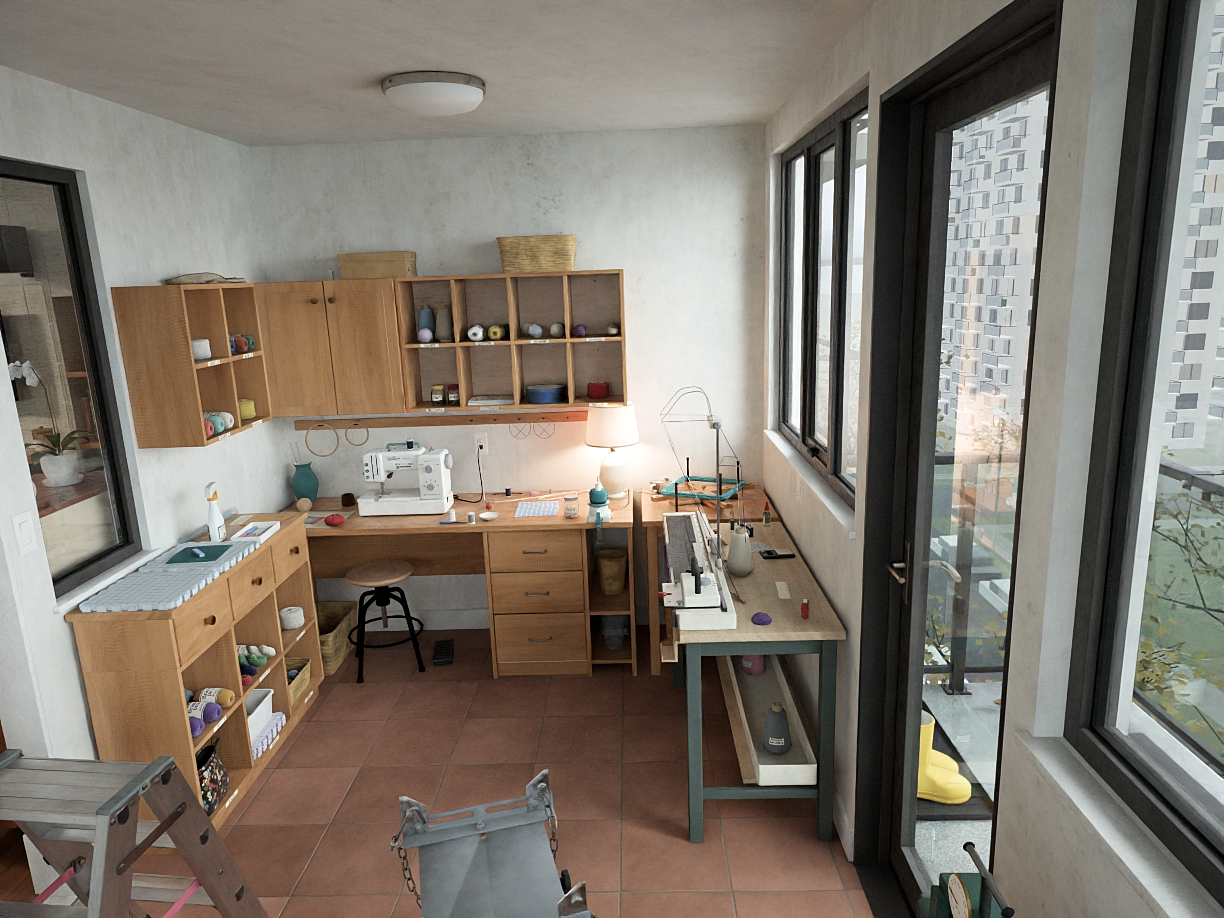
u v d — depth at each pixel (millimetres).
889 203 2088
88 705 2613
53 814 1723
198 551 2950
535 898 1441
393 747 3274
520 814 1661
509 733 3340
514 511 3809
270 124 3325
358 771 3126
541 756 3172
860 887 2448
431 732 3370
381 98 2925
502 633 3745
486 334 3996
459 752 3221
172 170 3185
